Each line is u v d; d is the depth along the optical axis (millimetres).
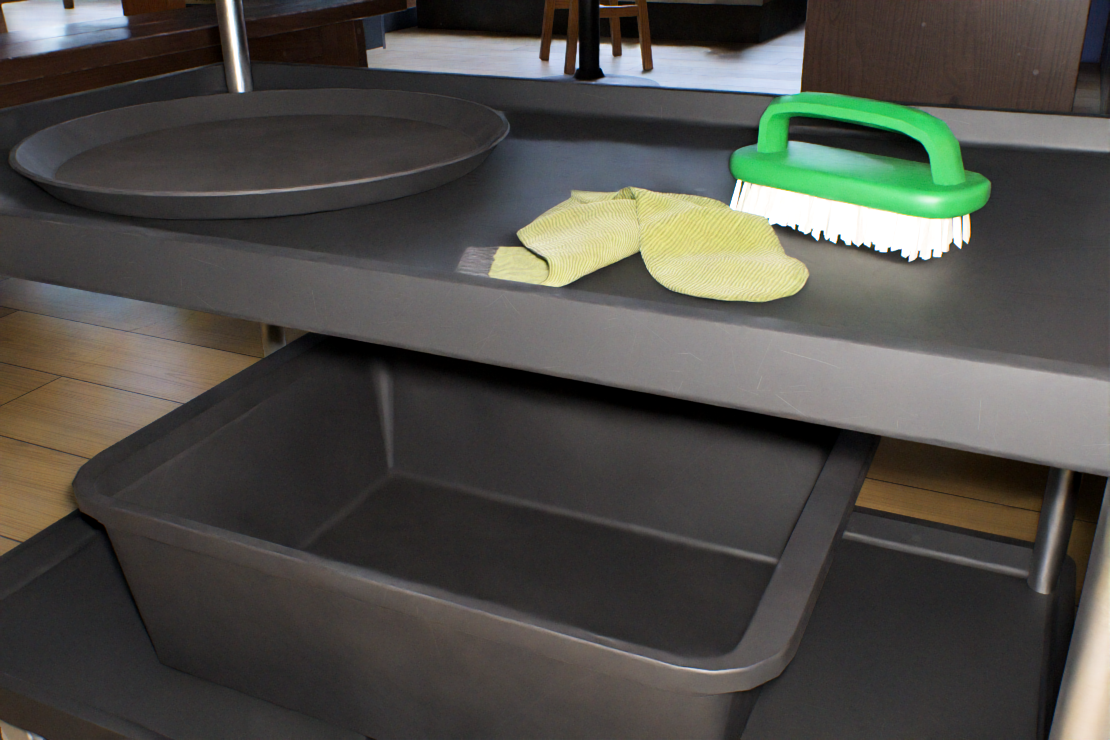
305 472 983
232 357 1732
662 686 595
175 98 1017
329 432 1013
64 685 823
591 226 583
